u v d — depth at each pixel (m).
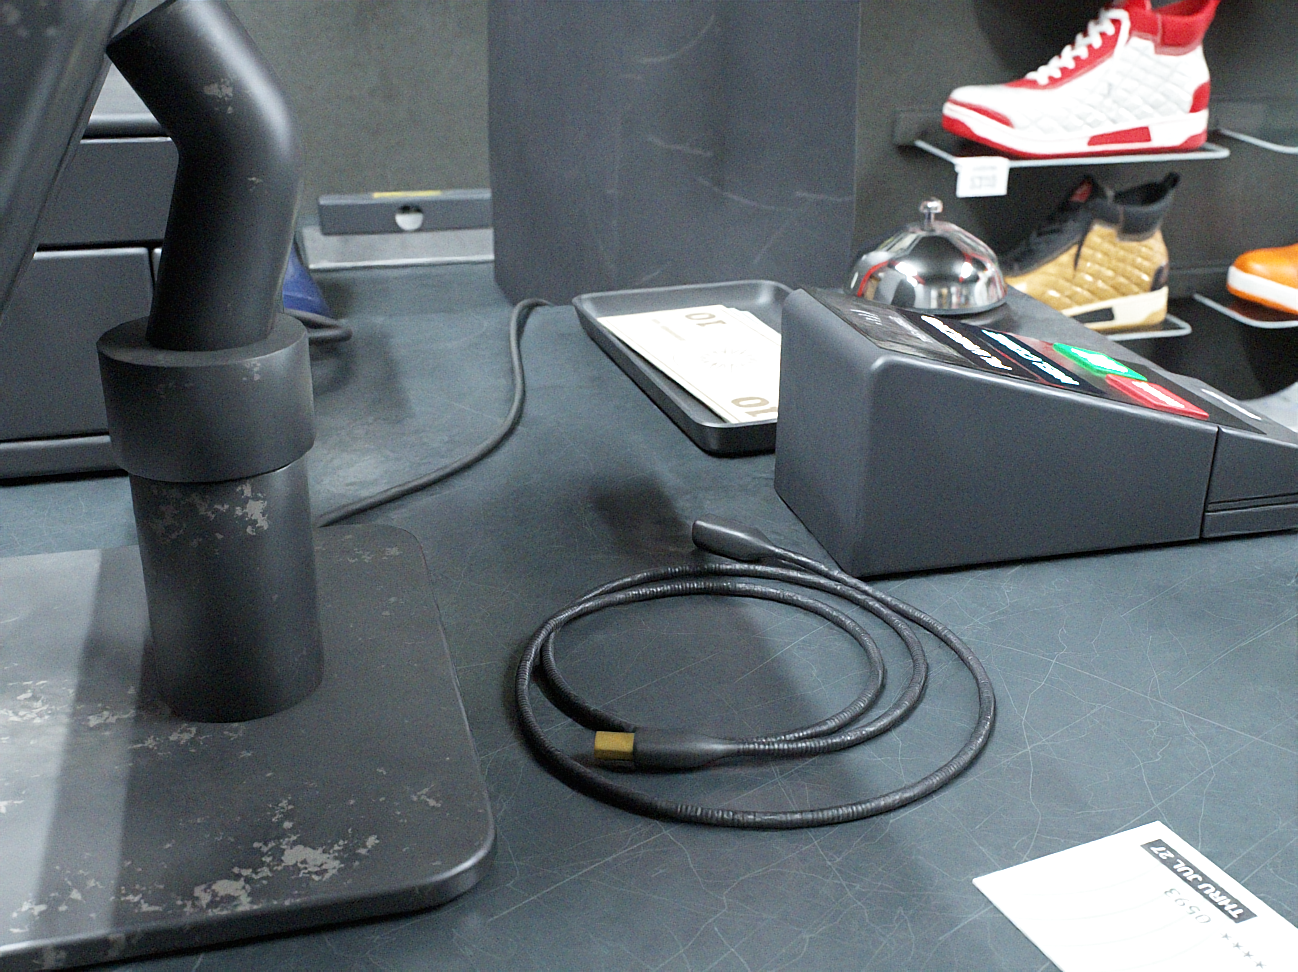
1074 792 0.362
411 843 0.324
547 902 0.322
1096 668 0.418
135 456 0.340
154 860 0.318
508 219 1.204
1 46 0.192
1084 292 1.643
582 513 0.513
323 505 0.516
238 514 0.348
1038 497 0.468
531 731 0.378
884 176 1.662
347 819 0.332
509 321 0.703
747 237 0.928
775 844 0.342
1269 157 1.784
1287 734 0.388
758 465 0.555
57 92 0.200
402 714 0.373
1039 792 0.362
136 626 0.413
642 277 0.899
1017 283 1.620
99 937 0.297
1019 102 1.541
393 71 1.479
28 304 0.503
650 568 0.474
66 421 0.521
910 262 0.687
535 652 0.411
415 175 1.524
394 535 0.471
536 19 0.994
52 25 0.193
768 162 0.916
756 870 0.333
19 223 0.236
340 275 1.296
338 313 1.188
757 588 0.454
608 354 0.678
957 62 1.632
